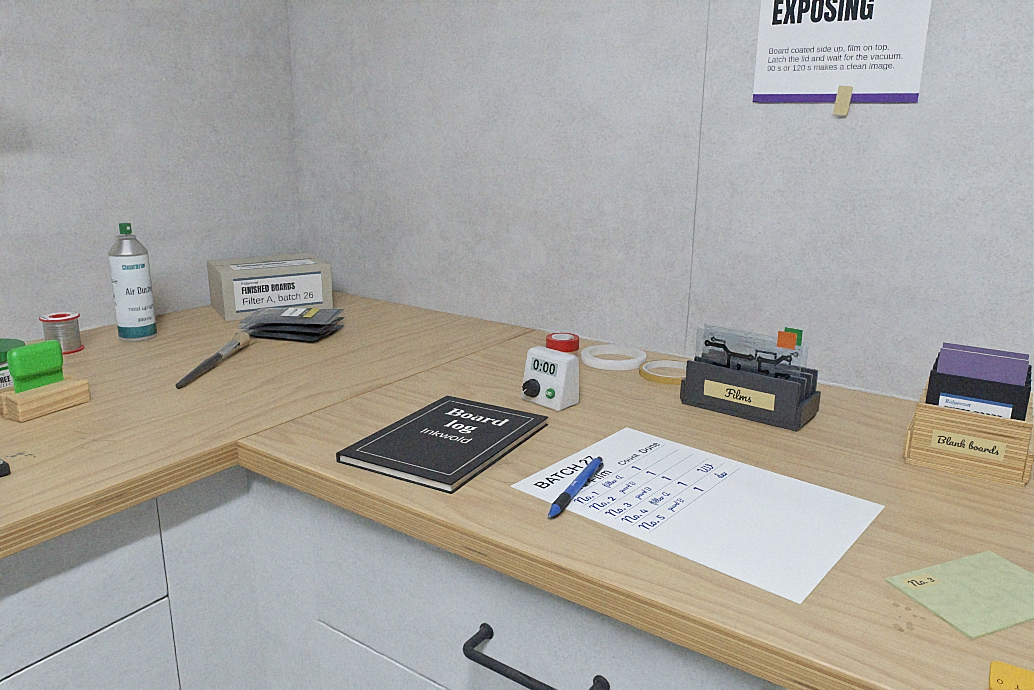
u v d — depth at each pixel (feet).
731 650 1.858
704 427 3.076
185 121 4.679
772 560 2.135
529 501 2.458
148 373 3.639
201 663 3.071
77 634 2.621
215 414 3.146
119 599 2.729
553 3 4.016
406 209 4.901
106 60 4.243
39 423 3.028
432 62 4.543
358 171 5.074
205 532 2.990
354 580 2.834
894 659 1.745
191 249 4.848
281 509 3.018
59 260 4.209
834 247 3.473
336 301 5.130
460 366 3.803
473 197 4.577
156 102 4.513
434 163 4.693
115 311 4.146
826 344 3.583
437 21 4.461
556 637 2.321
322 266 4.819
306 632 3.099
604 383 3.582
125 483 2.564
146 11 4.379
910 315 3.351
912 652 1.769
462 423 2.988
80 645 2.636
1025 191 3.019
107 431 2.960
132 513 2.719
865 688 1.684
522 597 2.366
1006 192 3.056
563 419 3.141
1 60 3.829
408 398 3.356
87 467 2.653
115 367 3.720
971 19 3.002
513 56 4.220
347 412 3.186
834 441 2.954
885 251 3.355
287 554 3.060
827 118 3.377
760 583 2.027
